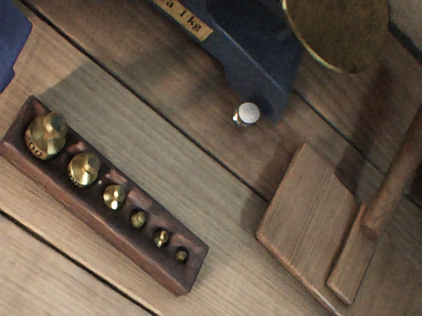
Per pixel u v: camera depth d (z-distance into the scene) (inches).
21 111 20.61
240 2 23.73
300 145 26.39
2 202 20.95
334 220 26.68
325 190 26.61
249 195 25.80
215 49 24.10
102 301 22.30
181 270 22.82
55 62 22.33
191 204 24.44
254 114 24.90
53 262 21.59
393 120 30.32
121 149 23.23
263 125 26.52
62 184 20.98
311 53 20.82
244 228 25.52
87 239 22.25
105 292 22.39
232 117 25.80
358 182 28.82
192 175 24.59
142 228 22.53
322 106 28.21
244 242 25.45
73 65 22.65
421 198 30.72
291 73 25.10
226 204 25.22
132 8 24.06
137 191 22.29
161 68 24.41
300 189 25.96
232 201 25.37
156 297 23.32
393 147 30.13
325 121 28.46
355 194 28.66
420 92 31.44
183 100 24.75
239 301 25.06
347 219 27.04
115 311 22.50
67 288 21.74
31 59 21.92
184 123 24.67
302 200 25.95
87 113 22.73
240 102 24.99
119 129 23.27
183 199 24.29
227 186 25.32
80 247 22.10
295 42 25.29
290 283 26.36
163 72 24.44
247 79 24.89
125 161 23.26
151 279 23.30
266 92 25.14
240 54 23.86
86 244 22.22
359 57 21.79
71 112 22.43
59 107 22.24
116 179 21.94
